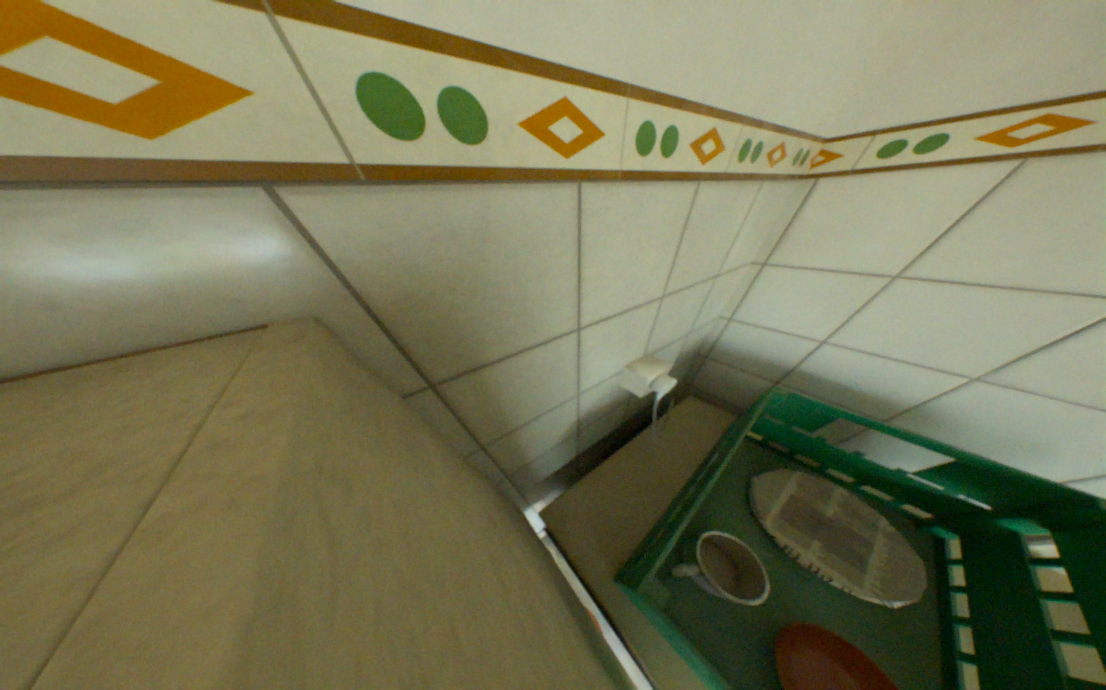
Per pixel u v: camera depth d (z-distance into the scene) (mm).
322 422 60
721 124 179
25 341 73
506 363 207
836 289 365
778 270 404
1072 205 221
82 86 56
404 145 91
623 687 218
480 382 202
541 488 506
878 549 341
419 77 83
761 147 227
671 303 332
